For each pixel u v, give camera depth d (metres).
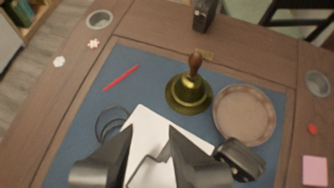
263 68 0.625
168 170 0.353
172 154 0.155
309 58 0.645
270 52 0.653
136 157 0.363
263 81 0.604
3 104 1.398
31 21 1.626
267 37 0.682
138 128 0.387
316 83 0.647
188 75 0.494
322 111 0.558
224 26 0.701
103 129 0.535
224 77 0.610
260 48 0.660
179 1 1.854
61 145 0.519
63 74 0.616
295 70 0.623
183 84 0.510
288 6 0.729
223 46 0.661
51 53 1.602
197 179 0.098
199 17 0.608
